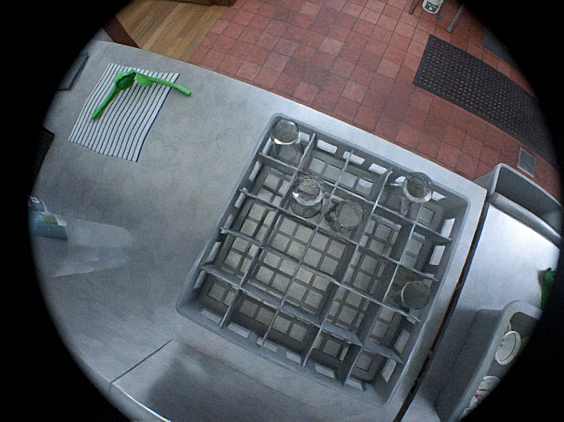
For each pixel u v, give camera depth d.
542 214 1.045
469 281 0.563
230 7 1.779
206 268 0.494
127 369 0.372
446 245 0.506
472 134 1.572
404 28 1.719
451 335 0.543
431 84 1.627
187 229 0.595
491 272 0.565
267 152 0.593
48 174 0.628
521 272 0.562
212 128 0.635
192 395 0.396
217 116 0.641
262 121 0.636
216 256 0.570
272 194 0.605
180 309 0.469
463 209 0.499
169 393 0.372
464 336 0.542
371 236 0.578
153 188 0.613
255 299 0.564
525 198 1.038
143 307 0.566
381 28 1.718
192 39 1.730
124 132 0.639
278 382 0.535
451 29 1.681
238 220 0.590
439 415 0.467
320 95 1.628
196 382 0.437
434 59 1.663
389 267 0.515
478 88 1.623
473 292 0.558
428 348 0.540
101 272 0.581
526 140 1.562
